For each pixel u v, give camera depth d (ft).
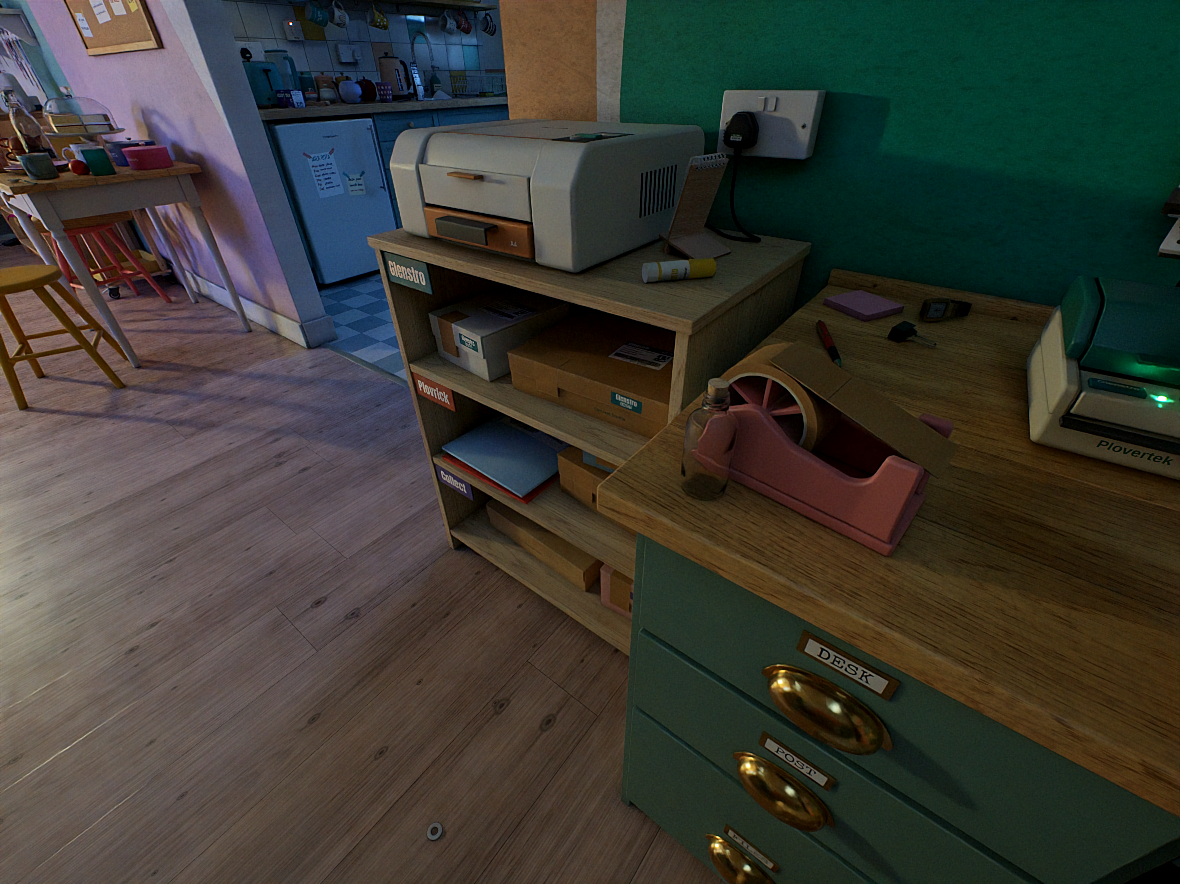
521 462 3.554
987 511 1.318
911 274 2.532
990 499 1.354
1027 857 1.183
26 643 3.756
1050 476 1.426
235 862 2.686
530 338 3.260
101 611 3.974
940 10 2.047
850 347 2.108
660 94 2.868
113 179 6.374
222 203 7.314
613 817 2.824
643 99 2.940
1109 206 2.014
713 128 2.780
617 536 3.146
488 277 2.440
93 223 8.292
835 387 1.223
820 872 1.792
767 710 1.562
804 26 2.335
